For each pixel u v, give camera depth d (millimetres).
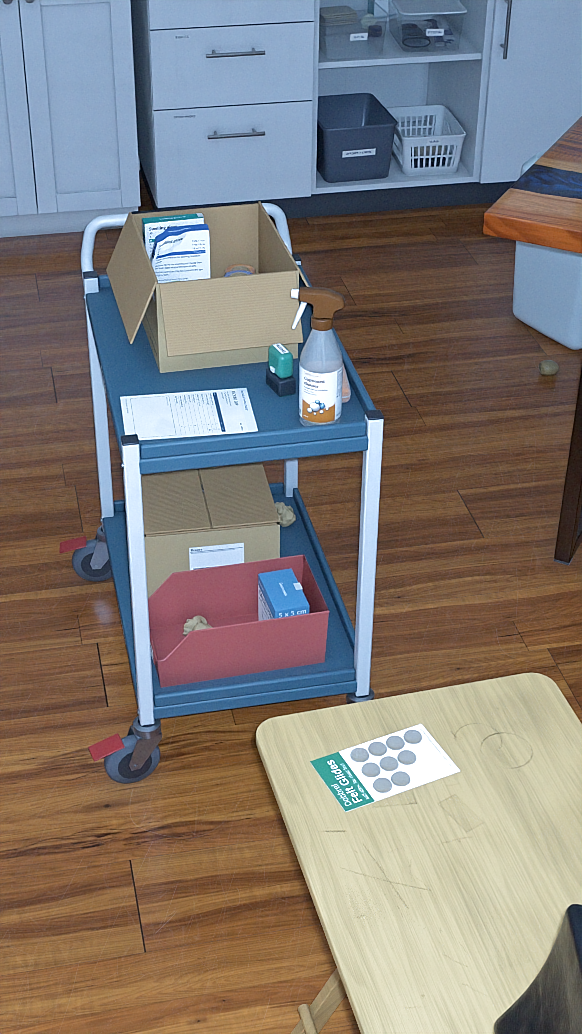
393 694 2785
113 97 4280
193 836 2485
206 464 2254
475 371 3830
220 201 4481
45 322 4046
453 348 3934
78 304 4139
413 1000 1428
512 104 4501
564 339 3909
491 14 4353
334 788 1663
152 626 2675
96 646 2898
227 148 4392
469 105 4588
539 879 1555
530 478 3409
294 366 2471
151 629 2675
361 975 1452
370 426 2277
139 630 2405
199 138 4358
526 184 2877
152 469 2239
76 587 3056
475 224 4616
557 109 4540
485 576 3095
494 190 4739
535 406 3682
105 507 2963
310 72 4316
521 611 2997
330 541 3197
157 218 2582
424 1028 1402
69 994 2220
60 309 4112
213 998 2216
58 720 2721
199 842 2474
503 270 4339
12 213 4404
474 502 3325
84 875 2413
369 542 2402
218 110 4322
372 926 1503
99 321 2604
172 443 2222
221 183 4449
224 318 2385
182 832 2493
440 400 3704
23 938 2306
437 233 4557
